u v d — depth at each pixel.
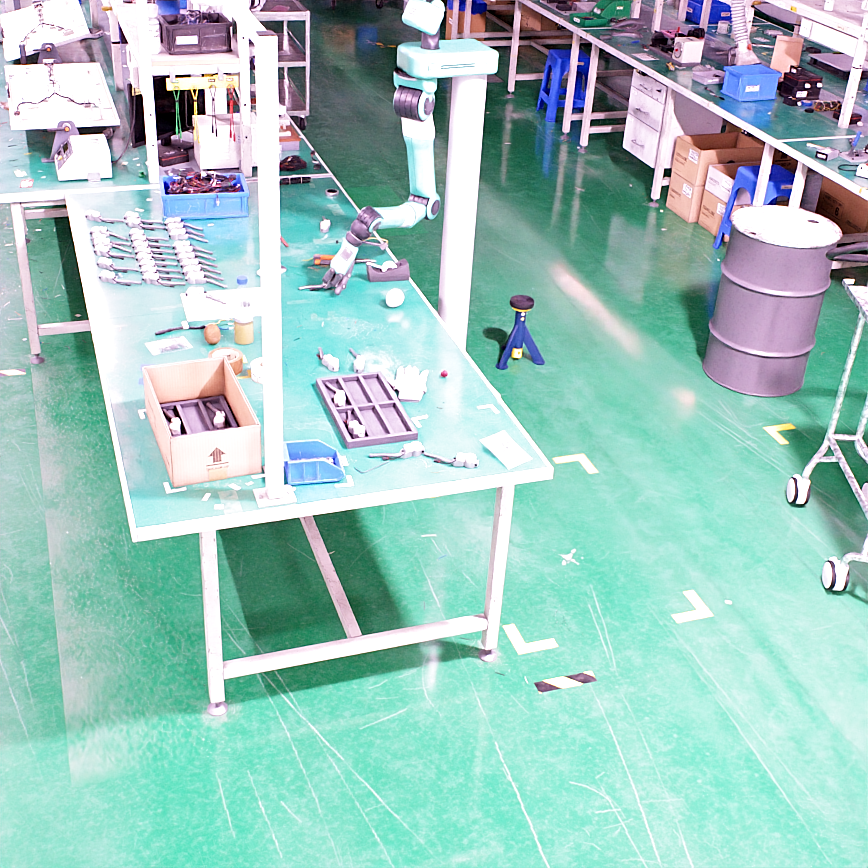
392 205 7.081
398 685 3.604
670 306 6.049
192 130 5.560
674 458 4.798
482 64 3.956
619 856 3.101
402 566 4.105
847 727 3.546
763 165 6.138
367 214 3.986
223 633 3.765
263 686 3.571
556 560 4.178
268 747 3.364
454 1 10.074
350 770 3.306
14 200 4.786
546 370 5.390
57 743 3.337
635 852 3.115
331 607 3.899
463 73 3.945
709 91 6.652
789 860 3.118
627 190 7.516
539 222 6.963
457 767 3.335
